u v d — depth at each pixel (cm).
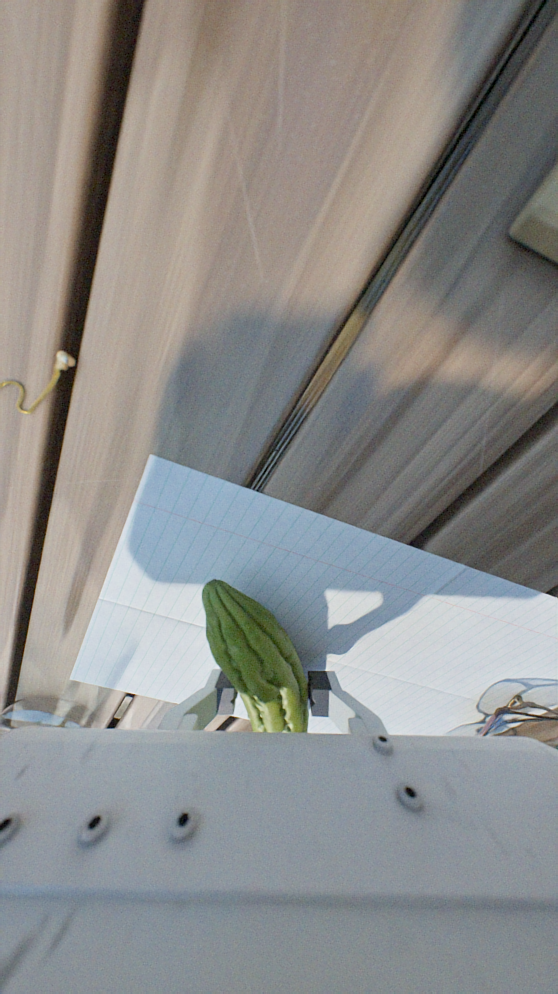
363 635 13.4
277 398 8.2
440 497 9.6
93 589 12.5
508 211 6.1
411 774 7.2
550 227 5.8
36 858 5.4
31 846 5.6
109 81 5.7
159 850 5.5
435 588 11.7
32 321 7.5
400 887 5.0
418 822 6.1
